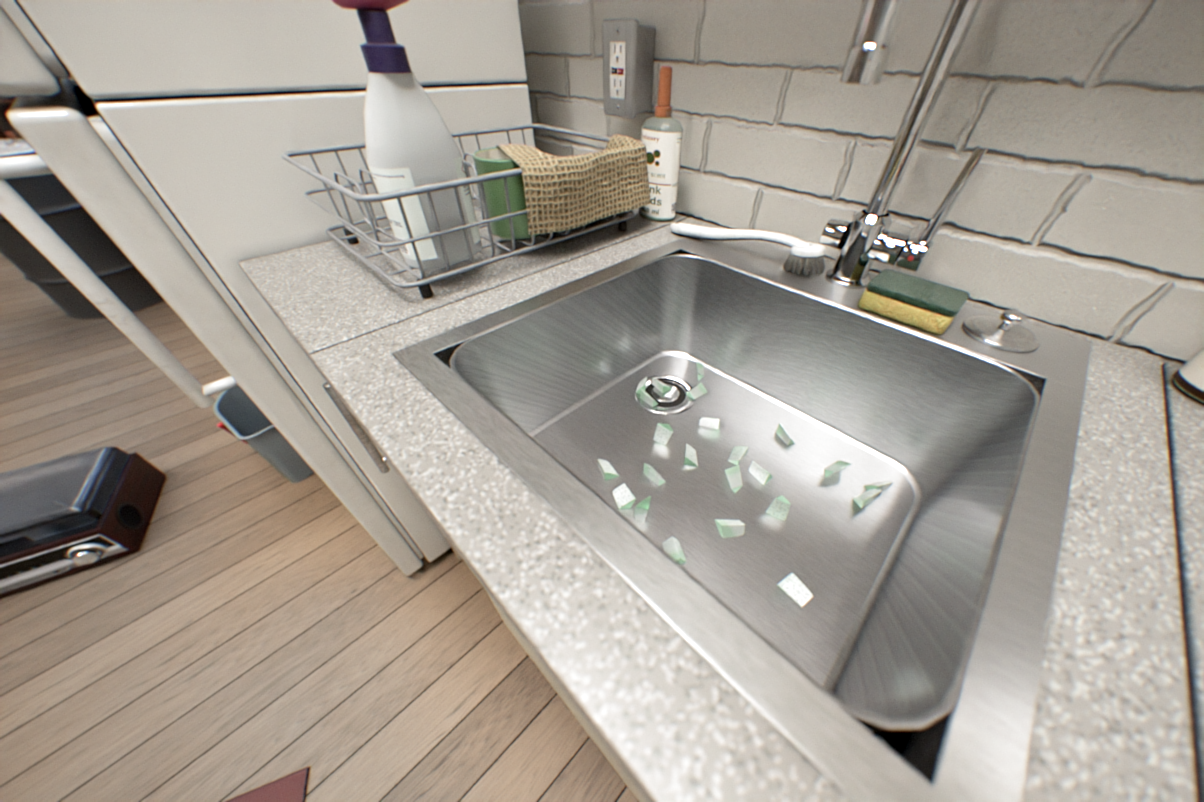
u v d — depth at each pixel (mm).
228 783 806
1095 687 188
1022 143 403
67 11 364
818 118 510
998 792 160
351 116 538
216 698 909
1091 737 174
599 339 536
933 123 440
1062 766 167
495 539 238
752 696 181
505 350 432
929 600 269
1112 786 163
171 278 492
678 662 193
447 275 452
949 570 272
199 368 1798
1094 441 308
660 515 434
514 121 693
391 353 373
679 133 581
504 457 282
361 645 993
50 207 1811
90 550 1076
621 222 622
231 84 451
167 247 477
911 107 384
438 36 562
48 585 1086
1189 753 171
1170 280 381
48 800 783
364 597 1078
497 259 487
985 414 396
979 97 407
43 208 1797
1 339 1935
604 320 526
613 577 223
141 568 1125
